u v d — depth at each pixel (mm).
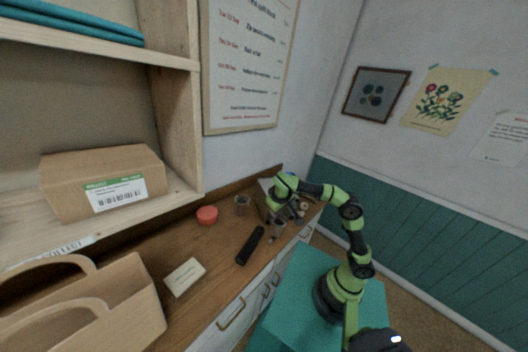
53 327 335
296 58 958
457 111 1105
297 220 477
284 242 786
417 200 1374
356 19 1275
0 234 307
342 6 1071
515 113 967
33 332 312
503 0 893
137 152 453
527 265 1096
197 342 537
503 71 954
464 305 1372
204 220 774
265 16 681
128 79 465
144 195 428
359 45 1336
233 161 938
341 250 1913
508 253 1135
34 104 370
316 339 595
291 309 662
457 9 994
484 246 1199
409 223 1457
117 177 368
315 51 1064
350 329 518
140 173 397
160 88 457
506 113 987
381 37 1240
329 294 628
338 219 1889
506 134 1008
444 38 1055
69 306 245
